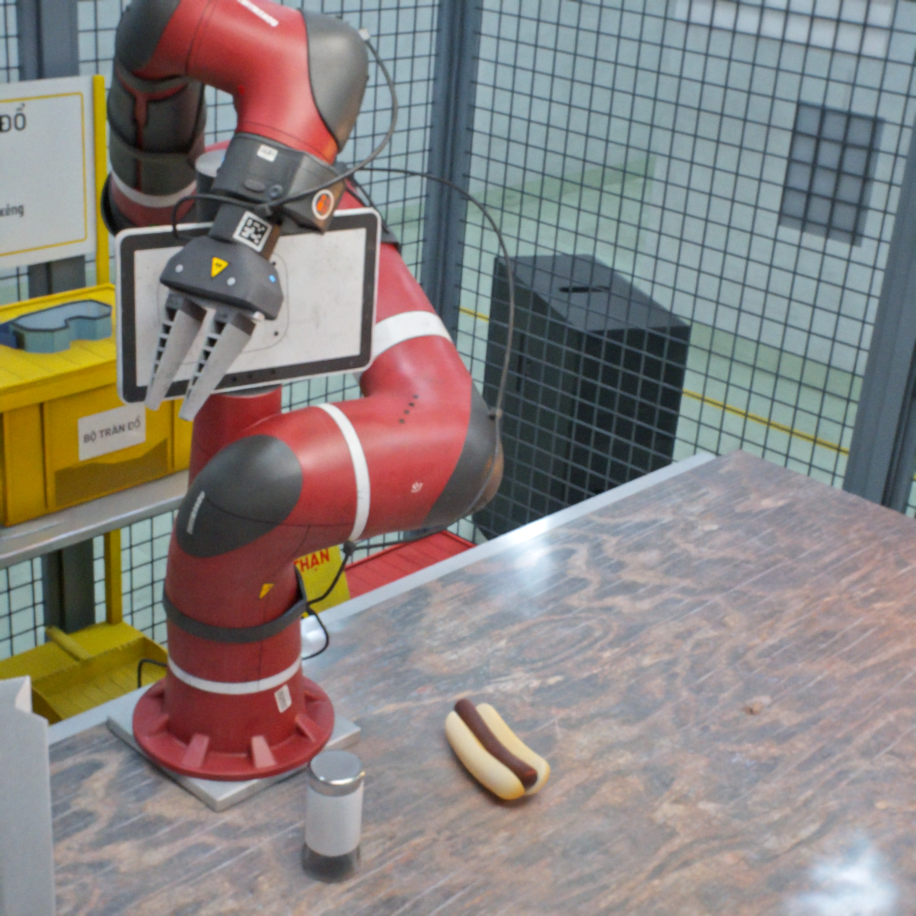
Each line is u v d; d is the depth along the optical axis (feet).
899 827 5.029
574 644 5.951
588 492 10.479
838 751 5.408
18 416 7.129
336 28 4.049
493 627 6.025
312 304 4.620
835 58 15.386
